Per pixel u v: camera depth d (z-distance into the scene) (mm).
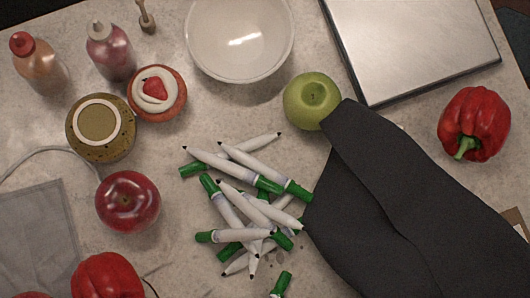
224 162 1334
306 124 1320
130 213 1273
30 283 1339
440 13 1364
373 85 1347
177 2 1407
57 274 1341
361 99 1353
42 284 1339
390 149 1324
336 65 1390
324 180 1353
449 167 1364
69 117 1308
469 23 1362
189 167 1349
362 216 1331
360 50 1356
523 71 2194
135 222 1275
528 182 1360
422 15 1364
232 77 1362
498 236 1327
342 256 1294
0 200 1359
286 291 1336
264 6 1380
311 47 1394
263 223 1299
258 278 1340
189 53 1332
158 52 1395
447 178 1341
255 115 1378
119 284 1262
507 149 1368
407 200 1326
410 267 1281
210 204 1357
